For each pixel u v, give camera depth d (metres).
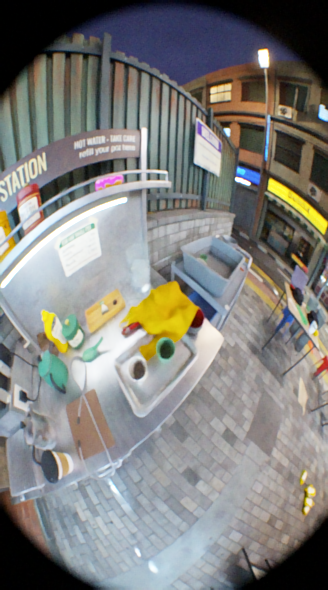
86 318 0.440
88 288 0.502
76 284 0.430
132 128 0.298
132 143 0.278
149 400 0.309
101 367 0.353
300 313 0.703
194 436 0.766
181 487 0.421
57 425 0.158
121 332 0.433
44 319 0.243
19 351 0.163
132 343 0.405
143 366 0.361
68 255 0.343
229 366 1.200
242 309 1.765
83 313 0.491
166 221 0.727
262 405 0.807
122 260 0.597
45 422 0.116
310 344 1.048
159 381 0.350
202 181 0.908
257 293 2.064
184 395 0.324
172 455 0.650
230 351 1.320
